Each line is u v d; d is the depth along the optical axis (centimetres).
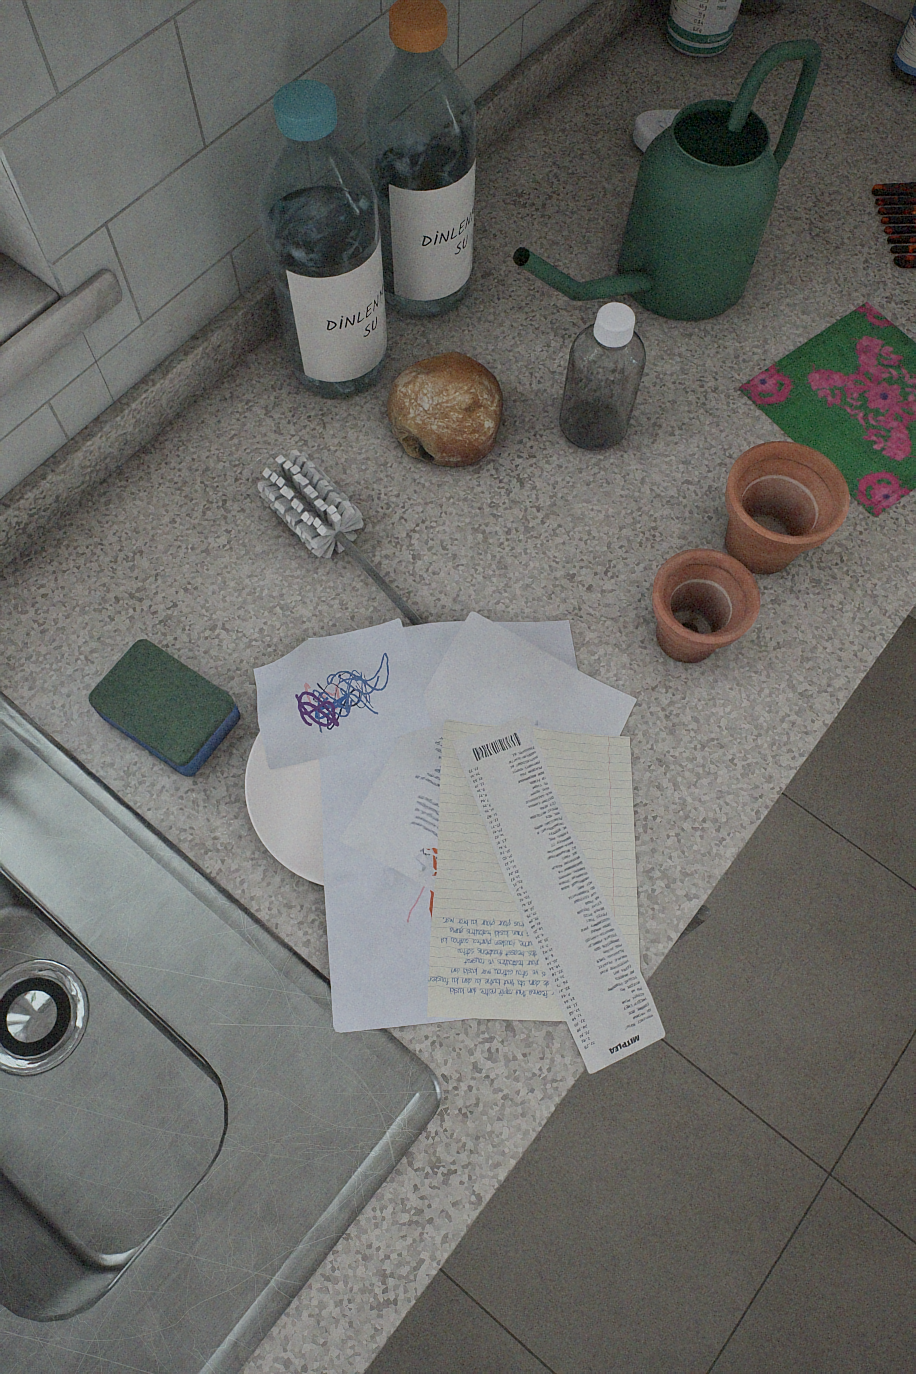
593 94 107.8
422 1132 67.6
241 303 89.1
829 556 85.6
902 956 161.0
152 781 77.0
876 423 91.0
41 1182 77.6
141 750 77.9
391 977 71.1
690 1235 145.0
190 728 75.3
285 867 74.5
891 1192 147.5
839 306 96.6
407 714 77.4
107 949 71.8
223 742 78.3
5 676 80.2
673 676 81.0
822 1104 152.2
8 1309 62.9
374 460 88.8
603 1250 144.1
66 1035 81.9
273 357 93.1
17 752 77.4
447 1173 66.6
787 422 90.9
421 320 95.1
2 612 82.4
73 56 62.5
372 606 83.1
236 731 78.6
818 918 163.2
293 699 77.5
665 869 74.9
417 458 88.9
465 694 77.7
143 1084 80.5
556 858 74.8
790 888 165.1
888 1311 141.4
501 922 72.9
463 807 74.2
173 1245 64.5
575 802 76.4
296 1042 69.5
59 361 77.0
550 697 79.0
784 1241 144.8
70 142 66.1
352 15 79.5
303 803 75.7
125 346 81.7
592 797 76.7
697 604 81.4
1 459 78.3
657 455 89.4
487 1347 139.1
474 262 98.0
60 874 73.8
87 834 75.0
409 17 72.6
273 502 84.0
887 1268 143.6
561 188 102.2
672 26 109.2
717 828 76.2
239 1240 64.7
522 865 74.4
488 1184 66.4
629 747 78.5
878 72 110.0
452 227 86.1
